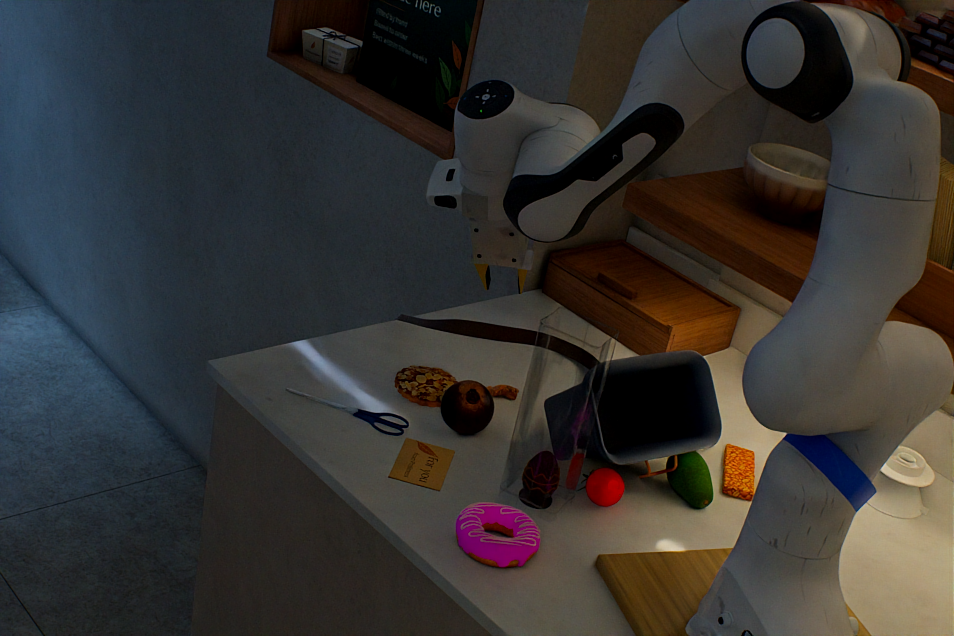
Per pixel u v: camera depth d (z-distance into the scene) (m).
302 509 1.665
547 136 1.513
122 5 3.068
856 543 1.670
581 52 2.003
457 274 2.294
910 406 1.274
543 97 2.067
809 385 1.206
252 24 2.656
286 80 2.594
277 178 2.673
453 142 2.243
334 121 2.494
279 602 1.751
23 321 3.559
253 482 1.748
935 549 1.693
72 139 3.386
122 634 2.533
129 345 3.314
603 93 2.085
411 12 2.393
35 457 3.002
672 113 1.371
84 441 3.105
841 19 1.214
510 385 1.873
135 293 3.241
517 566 1.485
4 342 3.437
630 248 2.254
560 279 2.150
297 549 1.692
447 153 2.261
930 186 1.205
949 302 1.576
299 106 2.574
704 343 2.076
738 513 1.682
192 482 3.050
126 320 3.304
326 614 1.665
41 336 3.506
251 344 2.855
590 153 1.416
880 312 1.216
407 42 2.415
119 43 3.107
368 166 2.436
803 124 1.987
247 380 1.737
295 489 1.670
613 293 2.068
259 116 2.688
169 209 3.040
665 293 2.111
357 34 2.751
